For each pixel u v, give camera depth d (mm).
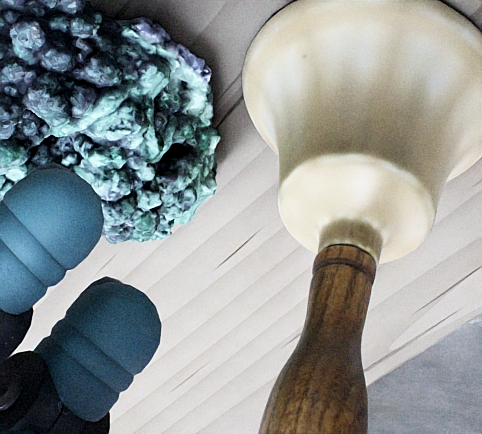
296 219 301
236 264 412
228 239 402
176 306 439
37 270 143
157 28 317
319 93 302
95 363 149
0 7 299
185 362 468
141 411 507
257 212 388
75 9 301
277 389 253
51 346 151
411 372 1810
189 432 513
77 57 299
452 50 304
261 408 484
